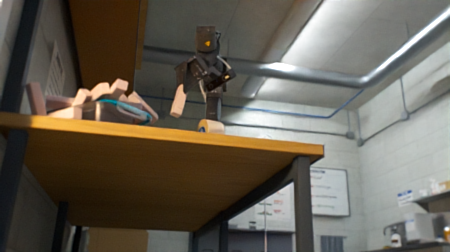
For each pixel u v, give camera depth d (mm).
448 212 4090
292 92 5525
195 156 1135
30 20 1056
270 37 4330
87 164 1229
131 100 1146
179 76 1288
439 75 4437
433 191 4074
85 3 1489
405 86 4982
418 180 4583
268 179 1346
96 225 2456
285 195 5366
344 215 5454
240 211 1658
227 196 1618
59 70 1620
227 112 5575
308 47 4496
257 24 4122
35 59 1251
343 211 5472
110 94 1055
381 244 5114
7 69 999
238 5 3851
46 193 1644
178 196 1635
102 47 1761
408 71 4945
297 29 4065
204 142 1035
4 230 881
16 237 1254
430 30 3569
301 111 5855
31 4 1071
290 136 5678
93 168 1269
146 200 1722
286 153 1095
